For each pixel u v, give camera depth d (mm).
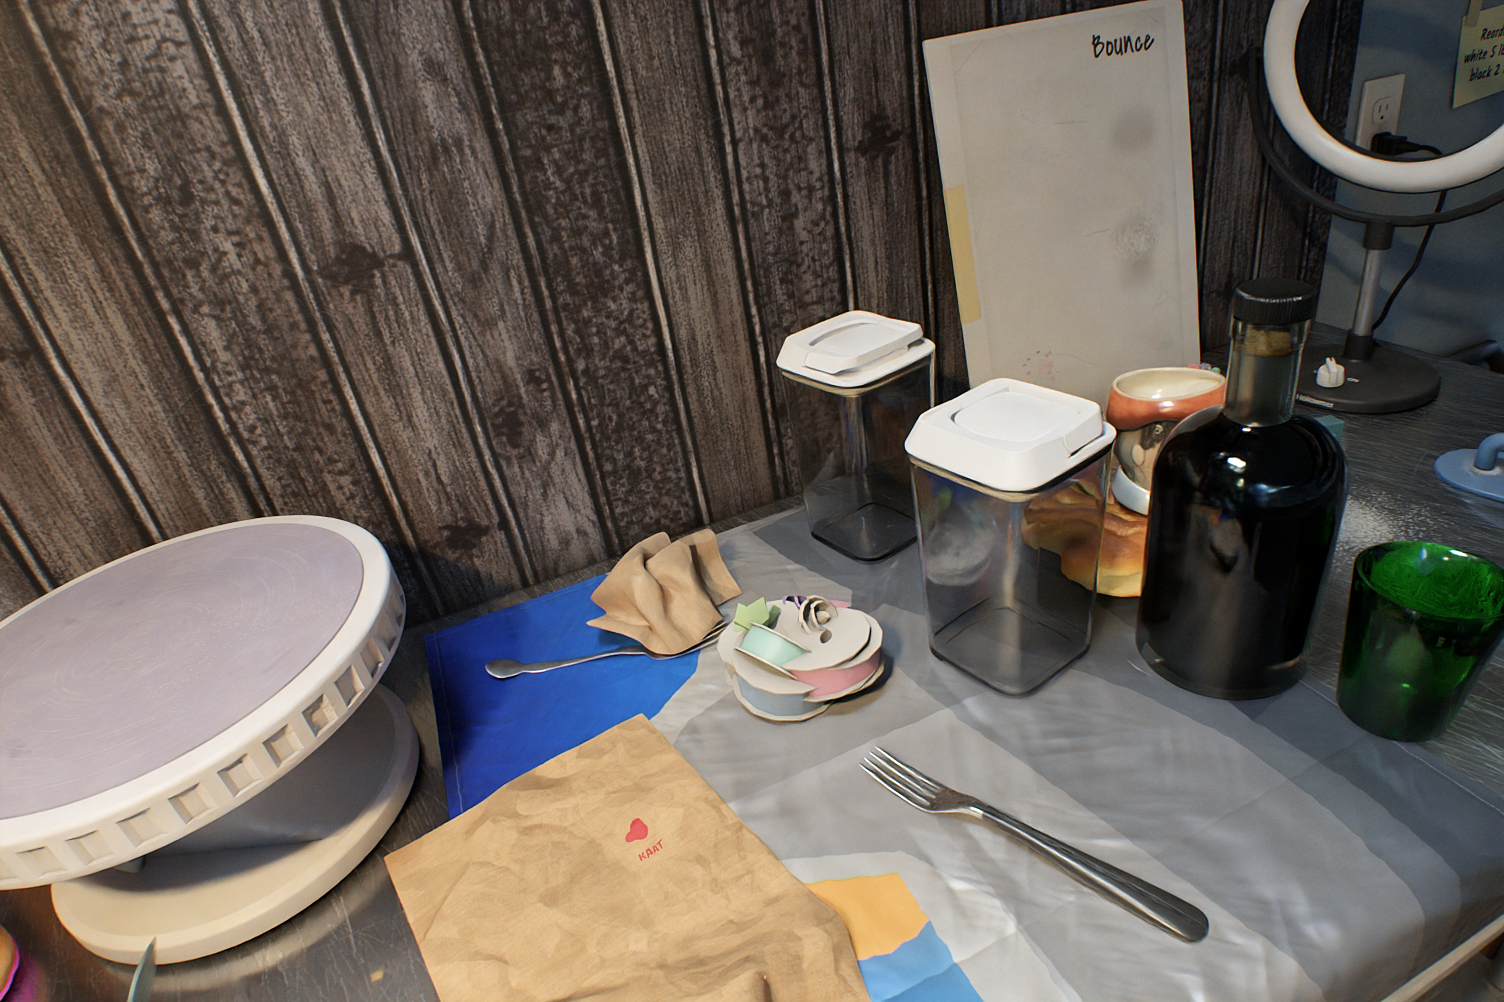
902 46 757
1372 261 830
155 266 621
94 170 582
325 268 664
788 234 793
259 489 718
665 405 824
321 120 620
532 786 596
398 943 510
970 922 464
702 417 844
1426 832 458
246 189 621
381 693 678
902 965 449
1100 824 502
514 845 552
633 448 829
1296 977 410
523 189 694
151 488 685
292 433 708
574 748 624
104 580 626
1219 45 878
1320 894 441
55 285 603
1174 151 877
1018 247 846
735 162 747
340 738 613
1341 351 924
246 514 722
